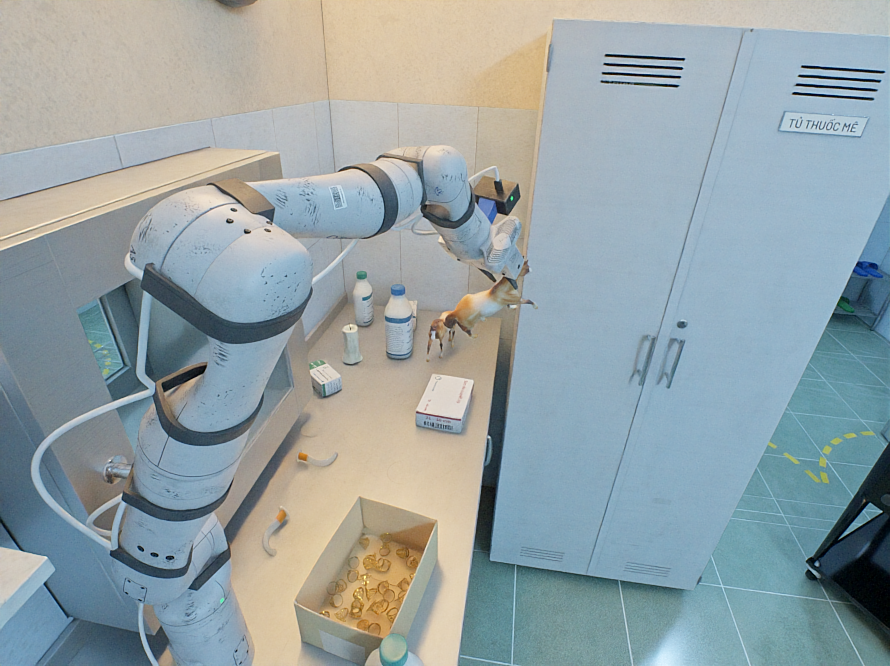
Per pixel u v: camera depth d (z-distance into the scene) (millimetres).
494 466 2100
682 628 1625
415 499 983
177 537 457
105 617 673
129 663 689
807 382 2993
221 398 350
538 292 1201
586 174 1044
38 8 562
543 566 1737
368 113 1446
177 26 794
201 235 296
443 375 1295
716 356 1214
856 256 1041
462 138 1443
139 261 304
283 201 389
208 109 900
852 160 950
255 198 335
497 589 1732
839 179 971
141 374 365
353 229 448
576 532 1620
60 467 504
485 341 1557
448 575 837
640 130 984
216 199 315
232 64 956
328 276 1593
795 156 963
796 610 1689
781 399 1248
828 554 1785
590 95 966
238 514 932
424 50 1341
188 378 416
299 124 1271
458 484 1022
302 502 964
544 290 1196
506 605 1680
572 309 1210
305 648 721
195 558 536
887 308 3576
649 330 1207
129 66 707
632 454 1414
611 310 1195
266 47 1072
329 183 419
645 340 1222
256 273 294
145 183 643
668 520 1528
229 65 947
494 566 1813
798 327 1143
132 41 707
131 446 607
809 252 1053
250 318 305
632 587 1754
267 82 1094
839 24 1168
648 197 1048
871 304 3746
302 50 1243
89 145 655
